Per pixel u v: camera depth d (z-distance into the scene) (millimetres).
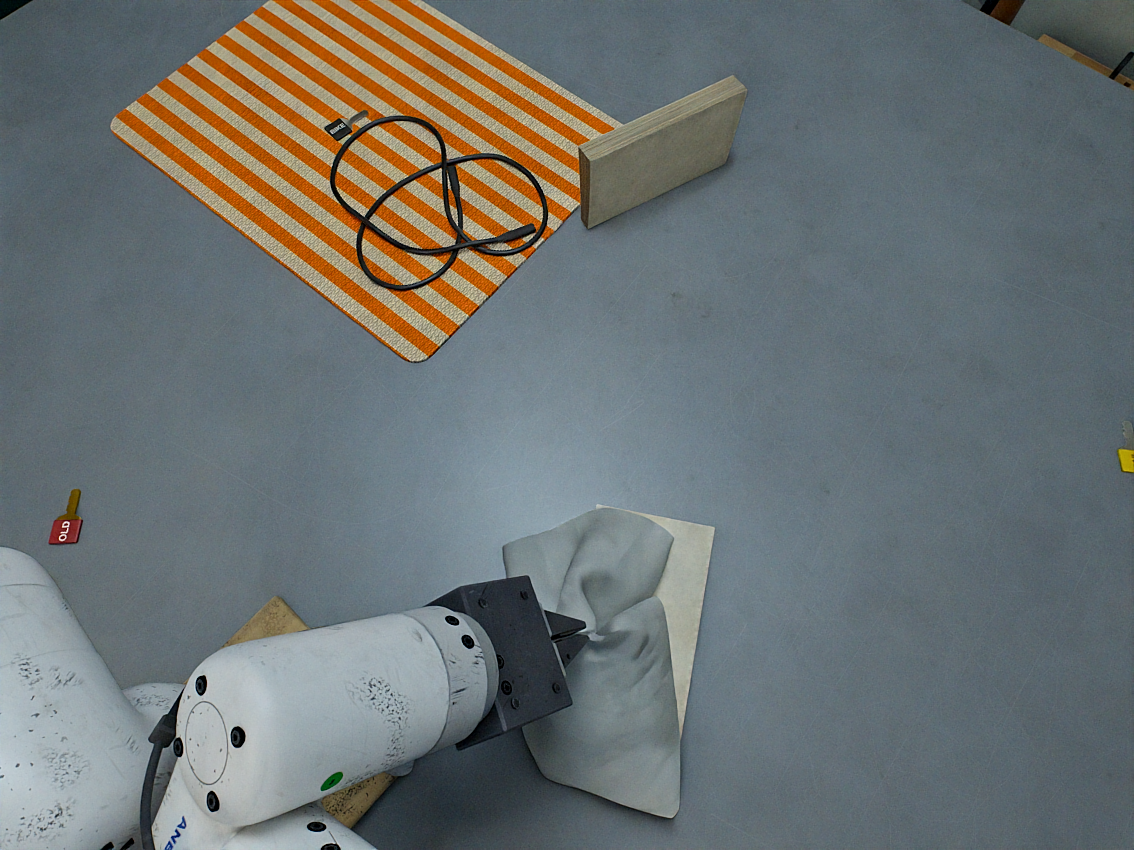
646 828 588
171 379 742
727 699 622
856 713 616
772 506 683
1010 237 787
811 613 647
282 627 638
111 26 923
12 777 313
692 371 736
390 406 727
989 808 590
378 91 873
